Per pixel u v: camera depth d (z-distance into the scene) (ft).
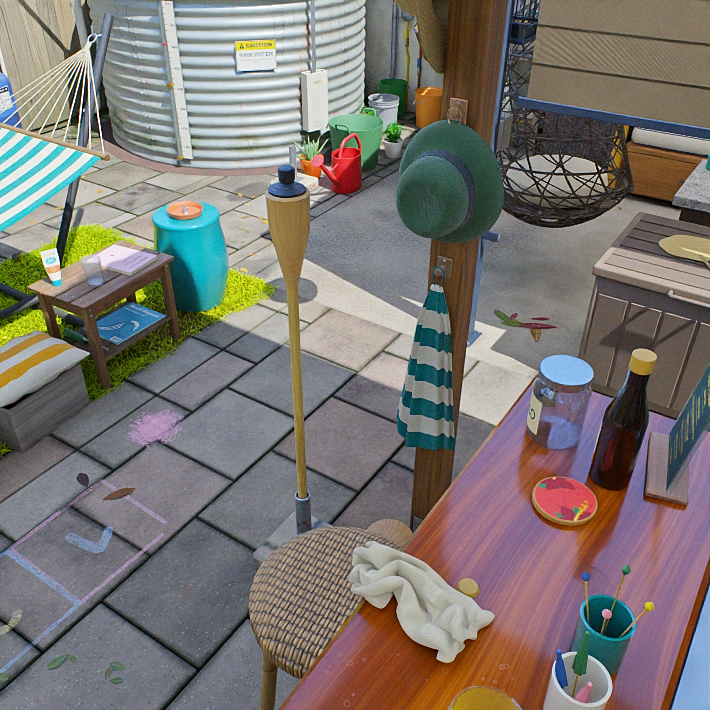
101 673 6.499
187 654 6.650
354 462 8.739
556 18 8.080
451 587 3.106
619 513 3.497
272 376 10.155
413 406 6.474
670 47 7.610
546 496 3.537
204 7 14.705
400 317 11.466
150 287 12.168
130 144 17.328
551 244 13.644
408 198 5.071
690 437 3.454
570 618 3.018
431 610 2.976
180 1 14.689
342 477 8.528
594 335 9.355
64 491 8.311
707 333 8.522
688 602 3.091
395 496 8.285
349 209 14.898
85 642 6.748
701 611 3.617
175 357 10.508
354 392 9.873
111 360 10.439
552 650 2.897
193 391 9.858
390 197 15.431
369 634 2.946
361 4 16.891
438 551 3.296
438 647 2.794
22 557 7.544
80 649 6.690
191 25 14.888
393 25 19.309
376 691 2.749
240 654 6.655
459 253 5.608
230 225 14.213
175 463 8.703
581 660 2.578
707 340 8.563
